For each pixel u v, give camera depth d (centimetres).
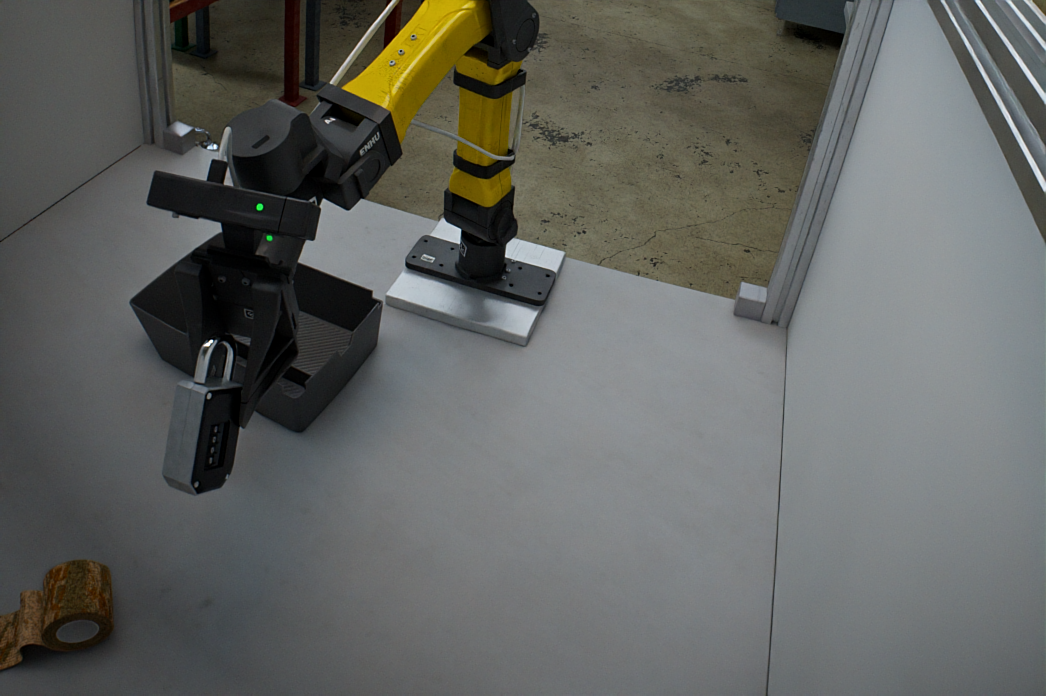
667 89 389.5
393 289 100.9
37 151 95.2
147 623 55.4
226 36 345.4
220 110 288.7
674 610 69.4
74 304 85.1
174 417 50.9
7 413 68.9
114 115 110.4
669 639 66.4
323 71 335.3
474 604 65.8
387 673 57.7
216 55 327.2
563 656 62.9
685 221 288.2
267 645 57.0
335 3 405.3
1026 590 28.9
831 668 48.9
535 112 341.5
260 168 59.0
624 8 483.9
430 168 285.7
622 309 109.7
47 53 94.1
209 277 58.9
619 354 101.4
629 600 69.5
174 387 79.1
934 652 34.9
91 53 102.8
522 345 99.3
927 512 42.3
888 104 83.4
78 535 60.3
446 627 63.0
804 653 56.2
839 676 46.8
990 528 34.1
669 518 79.5
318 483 73.6
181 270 53.6
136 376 78.8
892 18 92.2
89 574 53.4
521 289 105.1
